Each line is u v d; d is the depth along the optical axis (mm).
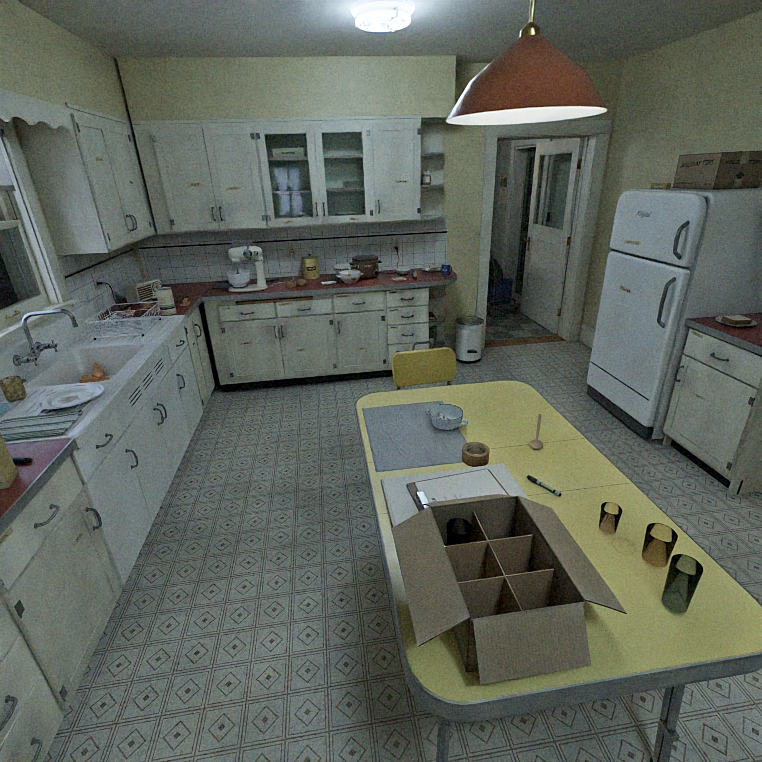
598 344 3560
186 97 3436
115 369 2752
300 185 4052
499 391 2295
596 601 995
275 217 4130
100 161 2897
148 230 3591
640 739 1554
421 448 1848
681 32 3218
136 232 3348
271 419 3673
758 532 2390
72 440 1711
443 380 2706
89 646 1748
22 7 2261
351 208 4191
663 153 3674
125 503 2139
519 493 1542
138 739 1607
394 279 4063
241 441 3383
